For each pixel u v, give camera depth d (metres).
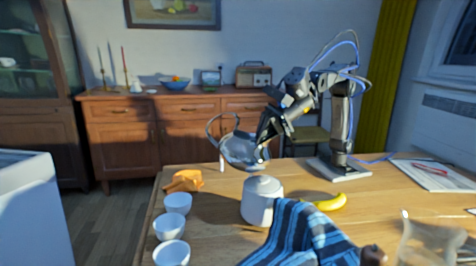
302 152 3.031
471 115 1.869
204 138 2.297
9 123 2.113
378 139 2.598
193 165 1.284
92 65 2.416
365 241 0.826
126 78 2.330
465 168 2.022
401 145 2.577
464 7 2.120
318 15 2.553
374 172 1.234
